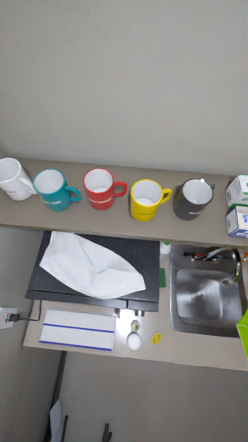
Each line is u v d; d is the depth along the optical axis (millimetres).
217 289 1104
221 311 1053
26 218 550
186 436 1391
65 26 326
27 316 895
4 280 698
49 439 1194
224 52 338
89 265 716
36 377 1062
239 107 423
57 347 856
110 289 696
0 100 462
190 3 289
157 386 1509
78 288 681
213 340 874
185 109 439
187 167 612
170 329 890
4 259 687
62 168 627
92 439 1379
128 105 443
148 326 894
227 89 392
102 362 1570
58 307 924
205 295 1092
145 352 852
